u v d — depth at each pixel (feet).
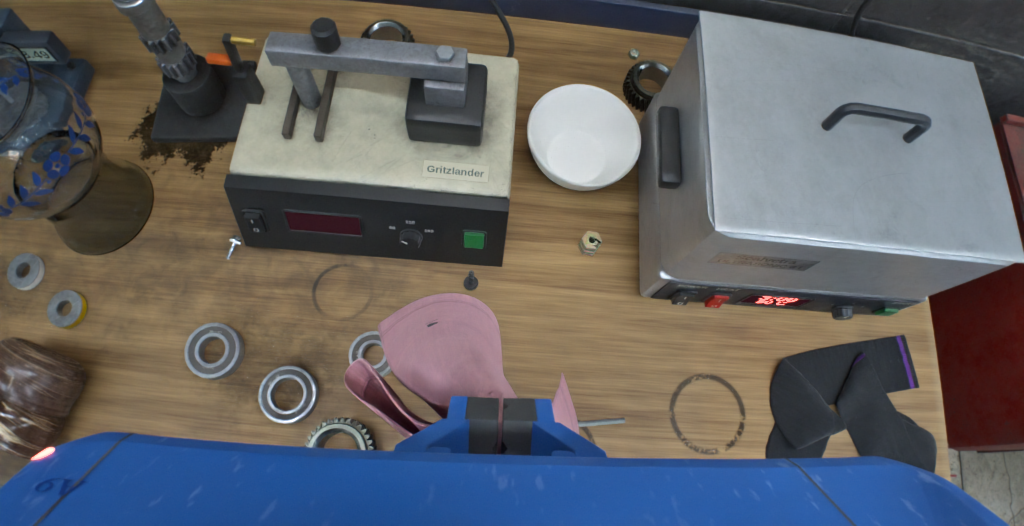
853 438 2.131
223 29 2.446
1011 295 2.550
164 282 2.064
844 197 1.606
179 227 2.137
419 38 2.526
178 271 2.083
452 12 2.591
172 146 2.240
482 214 1.967
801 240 1.564
